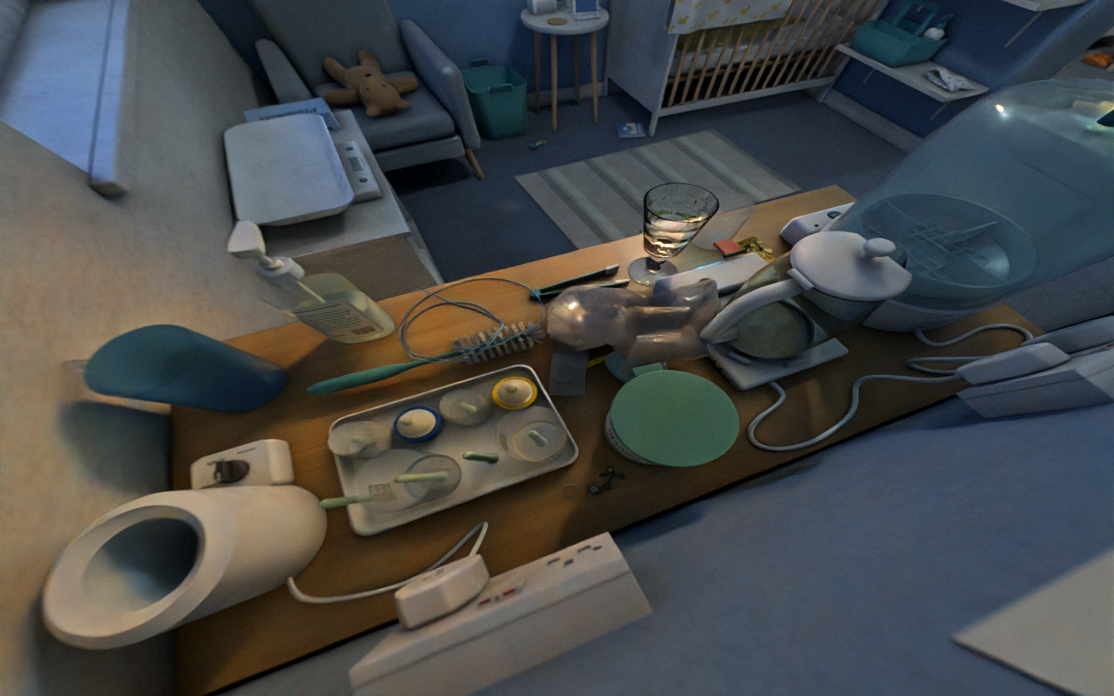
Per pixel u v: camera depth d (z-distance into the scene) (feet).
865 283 1.021
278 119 3.319
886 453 1.060
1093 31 4.957
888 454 1.042
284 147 3.298
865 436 1.411
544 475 1.350
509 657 0.576
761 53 6.194
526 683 0.527
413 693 0.554
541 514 1.285
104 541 0.909
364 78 4.491
